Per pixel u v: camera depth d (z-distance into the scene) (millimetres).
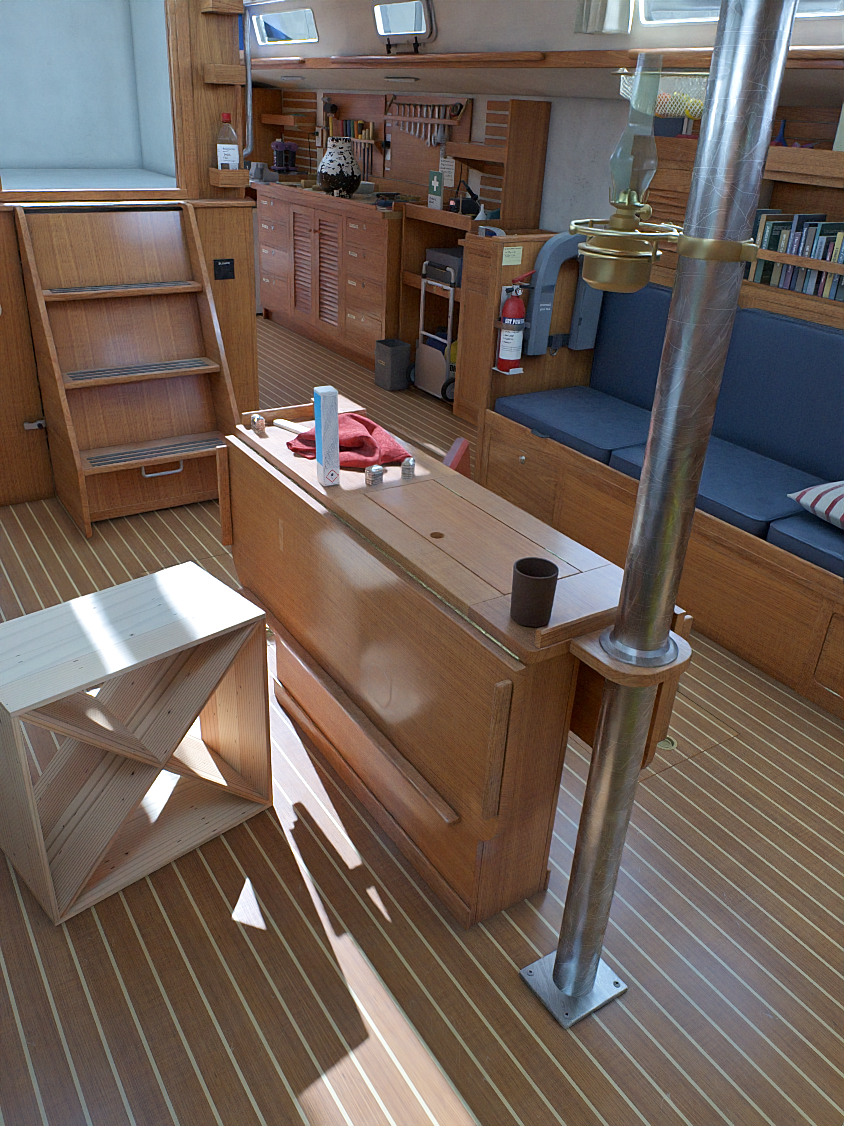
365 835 1898
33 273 2873
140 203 3119
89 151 4018
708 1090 1429
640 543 1161
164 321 3205
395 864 1829
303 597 1825
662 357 1069
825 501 2395
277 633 1930
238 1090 1393
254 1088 1398
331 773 2068
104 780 1743
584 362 3584
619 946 1673
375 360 4862
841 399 2693
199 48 3089
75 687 1490
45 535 3085
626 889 1799
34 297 2908
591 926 1475
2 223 2897
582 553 1516
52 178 3526
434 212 4383
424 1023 1513
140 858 1793
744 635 2564
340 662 1737
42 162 3934
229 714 1965
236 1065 1430
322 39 4706
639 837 1931
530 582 1252
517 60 3476
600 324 3488
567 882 1808
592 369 3586
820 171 2657
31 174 3648
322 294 5404
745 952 1674
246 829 1896
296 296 5711
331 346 5534
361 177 5622
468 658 1328
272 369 5093
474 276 4119
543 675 1490
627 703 1264
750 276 2985
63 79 3845
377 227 4695
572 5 3189
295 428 1988
